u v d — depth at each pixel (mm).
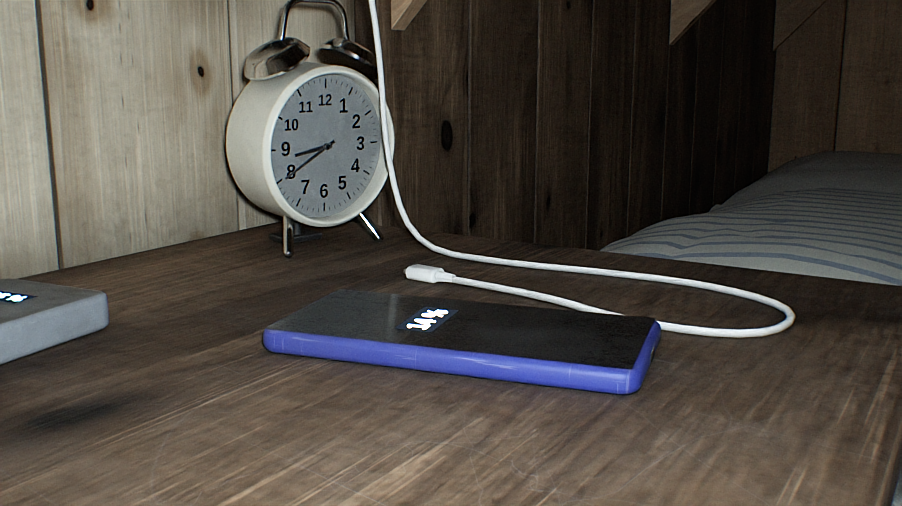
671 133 1353
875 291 455
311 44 678
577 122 1049
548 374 318
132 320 402
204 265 512
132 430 282
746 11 1655
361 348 341
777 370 338
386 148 537
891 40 1790
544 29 948
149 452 266
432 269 472
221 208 617
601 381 312
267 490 242
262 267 507
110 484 246
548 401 307
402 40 730
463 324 363
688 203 1469
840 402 306
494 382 325
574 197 1065
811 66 1877
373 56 552
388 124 567
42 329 357
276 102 508
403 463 259
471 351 329
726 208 1038
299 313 379
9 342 343
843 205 946
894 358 351
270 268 505
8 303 370
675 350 361
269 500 237
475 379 328
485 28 842
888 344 369
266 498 238
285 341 352
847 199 983
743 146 1745
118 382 324
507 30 879
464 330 355
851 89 1845
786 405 303
